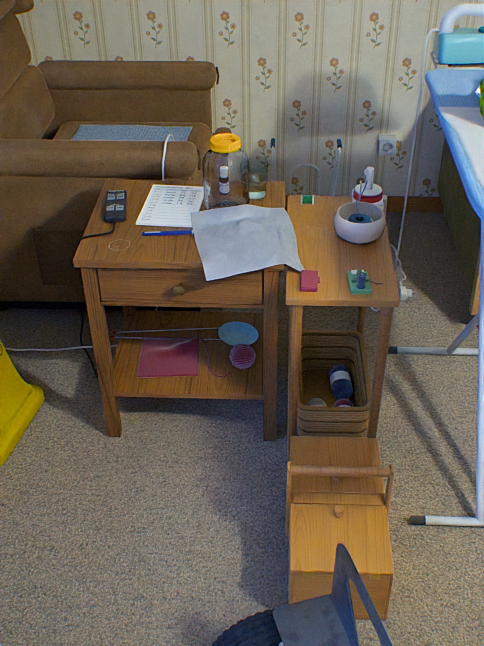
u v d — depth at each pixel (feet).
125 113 9.551
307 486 6.131
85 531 6.521
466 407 7.647
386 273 6.197
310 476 6.212
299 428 7.192
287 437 6.926
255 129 10.140
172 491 6.851
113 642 5.729
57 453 7.226
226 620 5.858
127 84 9.285
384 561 5.575
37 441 7.351
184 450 7.237
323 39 9.420
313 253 6.444
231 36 9.451
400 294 9.011
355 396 7.686
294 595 5.706
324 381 7.933
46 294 8.431
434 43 6.979
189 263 6.128
